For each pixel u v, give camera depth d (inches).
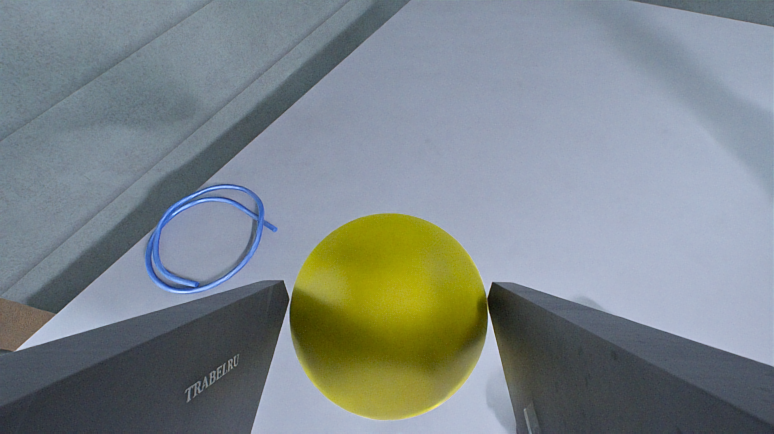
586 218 15.71
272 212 17.80
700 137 17.46
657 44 21.65
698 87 19.32
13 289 19.14
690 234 14.79
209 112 24.75
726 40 21.17
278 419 12.68
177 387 2.09
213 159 26.64
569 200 16.31
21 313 51.96
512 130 19.07
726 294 13.34
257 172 19.43
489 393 12.40
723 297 13.29
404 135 19.75
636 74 20.41
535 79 21.12
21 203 17.90
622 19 23.42
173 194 24.99
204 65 23.05
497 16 25.21
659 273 14.04
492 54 22.88
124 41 18.79
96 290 16.43
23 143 17.02
